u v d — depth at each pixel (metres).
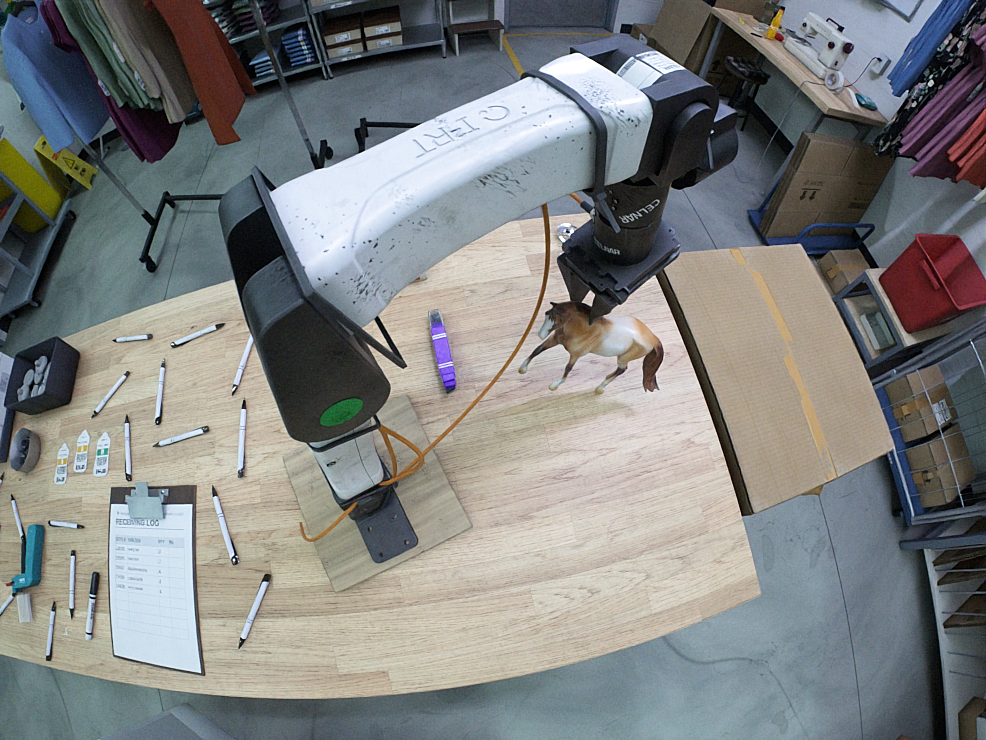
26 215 1.603
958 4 0.544
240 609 0.473
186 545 0.498
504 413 0.603
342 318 0.146
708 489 0.563
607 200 0.271
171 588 0.469
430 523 0.528
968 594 1.054
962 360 1.344
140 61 0.866
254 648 0.452
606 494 0.560
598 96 0.160
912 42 0.784
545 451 0.582
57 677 0.927
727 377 0.623
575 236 0.354
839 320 0.680
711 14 1.878
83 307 1.699
